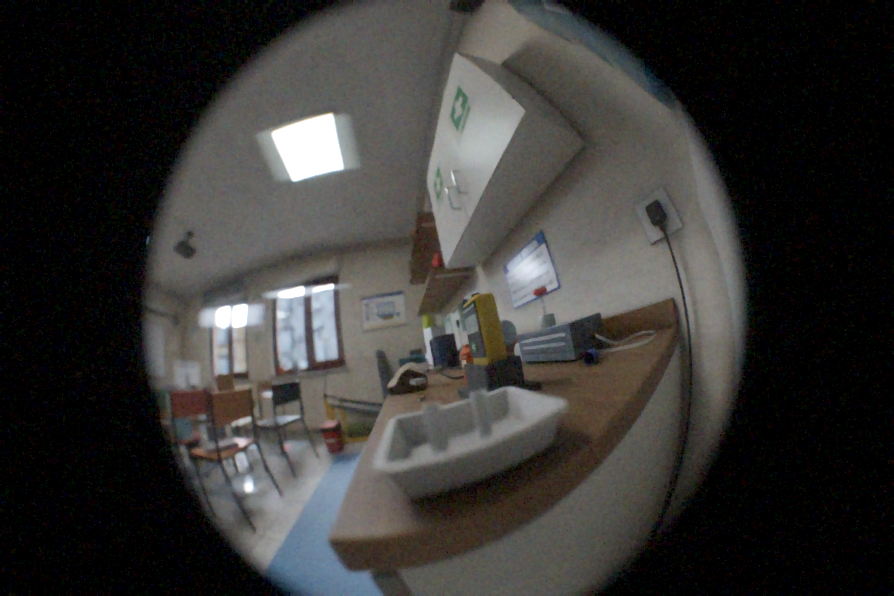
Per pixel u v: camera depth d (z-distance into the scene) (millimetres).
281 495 680
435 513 67
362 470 113
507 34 271
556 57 205
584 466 78
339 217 2103
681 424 141
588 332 304
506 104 274
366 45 475
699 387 118
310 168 1237
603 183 289
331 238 2438
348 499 77
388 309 2774
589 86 189
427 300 1588
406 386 477
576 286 446
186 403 407
